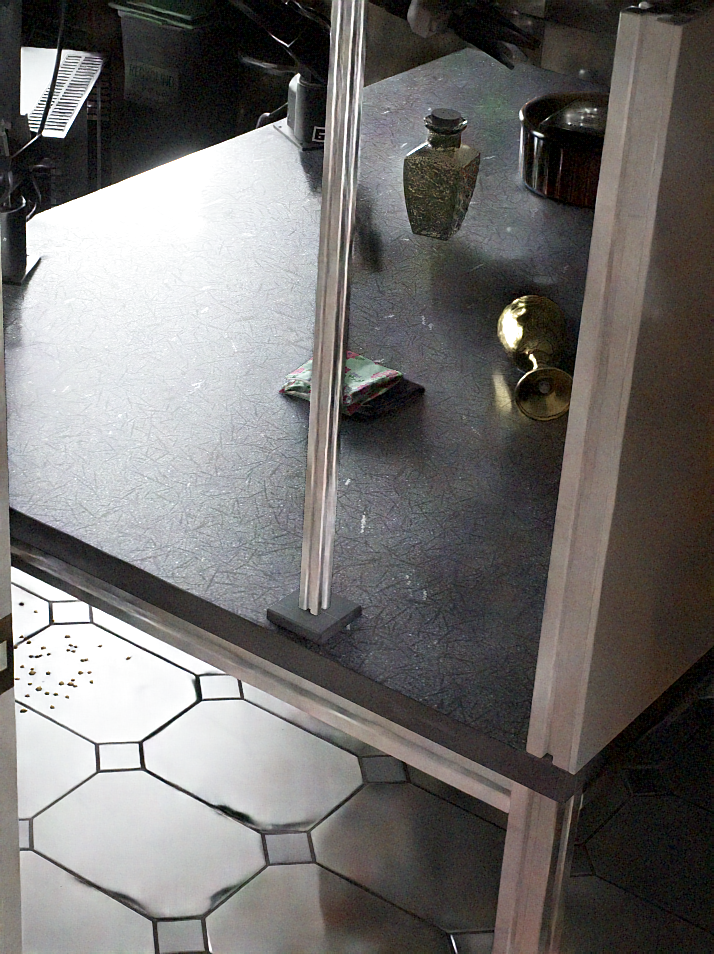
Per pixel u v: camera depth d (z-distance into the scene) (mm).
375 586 1778
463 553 1836
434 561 1821
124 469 1932
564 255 2455
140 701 3055
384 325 2250
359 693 1670
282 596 1755
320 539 1673
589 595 1482
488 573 1808
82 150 4391
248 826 2819
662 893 2746
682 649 1665
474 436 2034
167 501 1884
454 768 1656
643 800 2921
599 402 1421
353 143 1509
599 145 2595
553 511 1912
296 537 1842
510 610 1758
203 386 2093
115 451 1961
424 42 4057
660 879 2771
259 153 2695
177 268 2351
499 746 1596
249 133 2760
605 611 1495
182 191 2560
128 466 1937
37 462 1933
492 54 2648
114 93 4720
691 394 1487
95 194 2534
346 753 2974
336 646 1693
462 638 1715
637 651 1580
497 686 1657
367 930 2647
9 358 2122
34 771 2893
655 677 1634
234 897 2687
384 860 2771
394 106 2894
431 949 2623
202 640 1795
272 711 3055
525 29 3861
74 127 4273
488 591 1782
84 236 2416
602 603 1484
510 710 1629
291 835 2805
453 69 3058
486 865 2775
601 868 2784
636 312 1363
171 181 2588
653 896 2740
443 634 1719
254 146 2717
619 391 1396
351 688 1674
